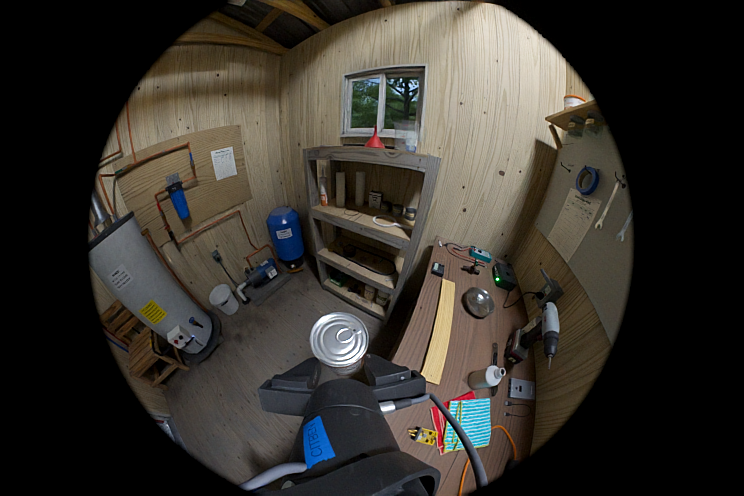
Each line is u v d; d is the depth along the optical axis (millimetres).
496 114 437
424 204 624
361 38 466
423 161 533
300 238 1692
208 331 793
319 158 787
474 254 762
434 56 403
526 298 466
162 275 469
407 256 809
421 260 1188
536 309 365
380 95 727
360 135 904
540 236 473
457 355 349
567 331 154
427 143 749
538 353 237
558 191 320
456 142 655
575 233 215
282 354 976
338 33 470
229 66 449
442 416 197
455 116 575
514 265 683
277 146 1352
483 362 307
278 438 393
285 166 1494
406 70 548
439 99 563
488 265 715
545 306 241
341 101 836
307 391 83
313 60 684
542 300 318
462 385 264
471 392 233
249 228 1432
